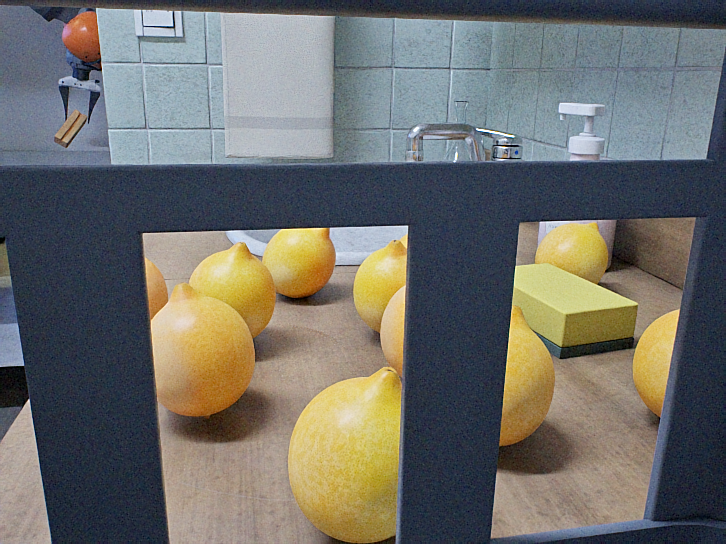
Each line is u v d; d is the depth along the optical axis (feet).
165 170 0.454
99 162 7.781
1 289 8.481
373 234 3.454
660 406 1.128
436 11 0.465
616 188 0.527
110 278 0.469
